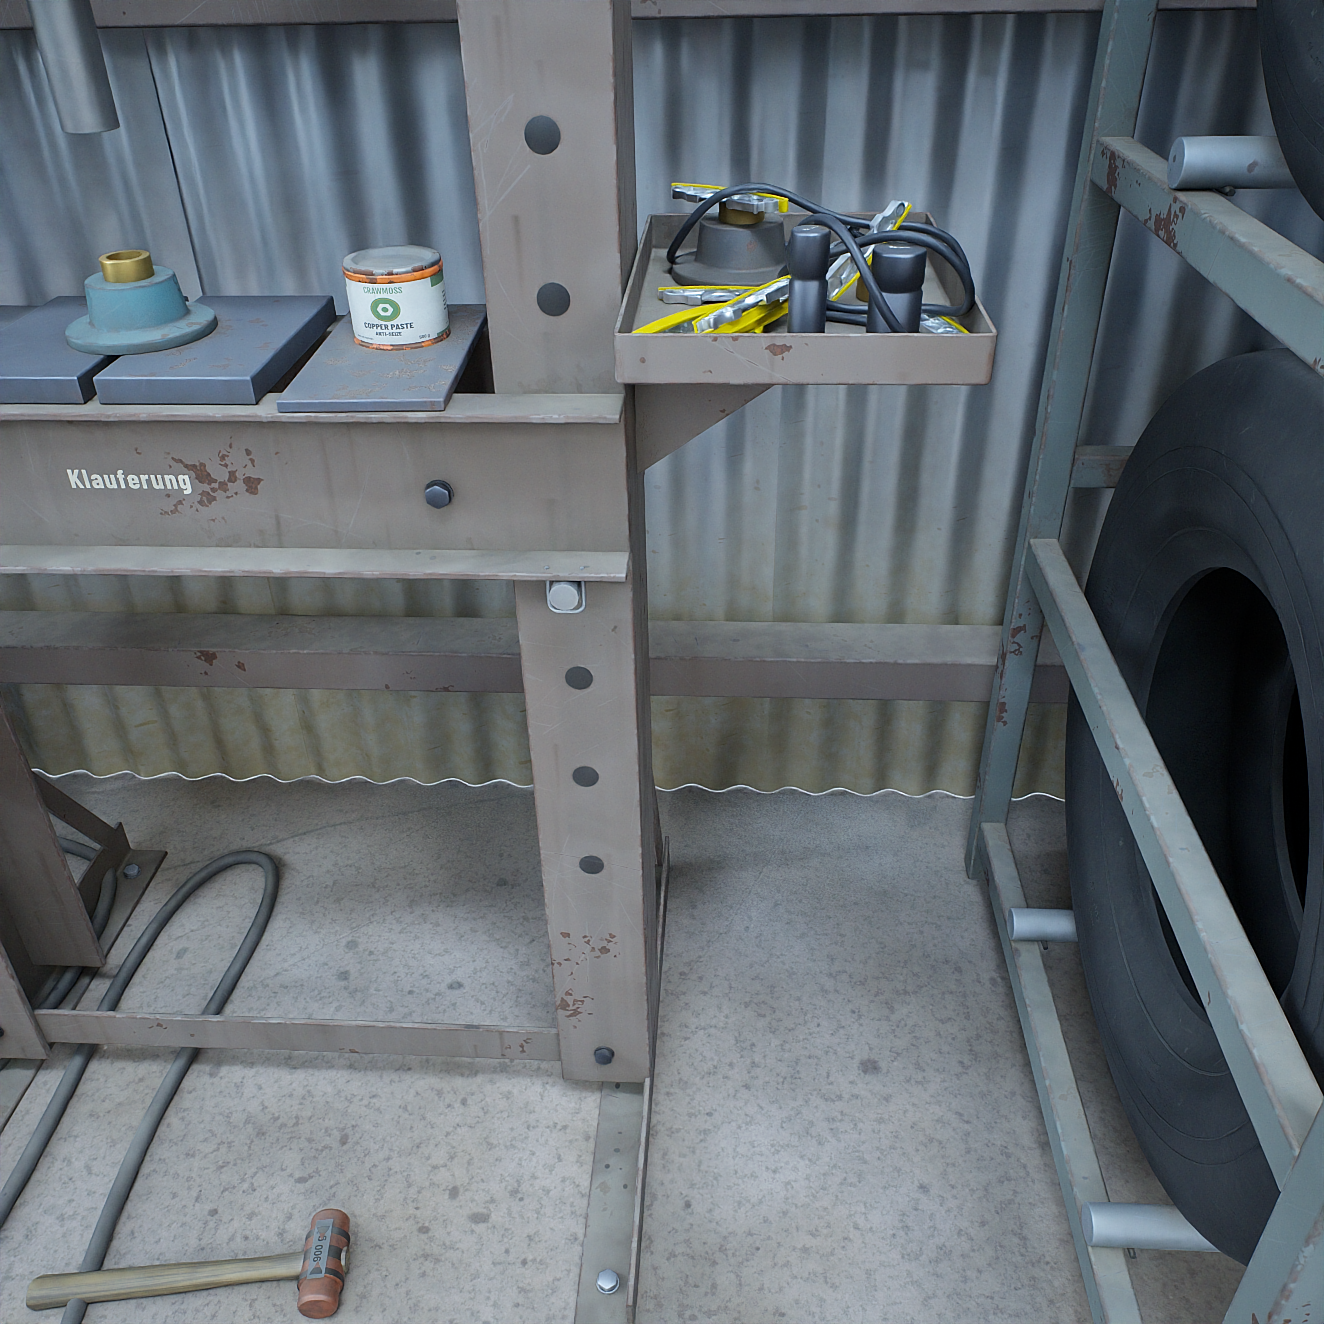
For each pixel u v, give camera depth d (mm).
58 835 1784
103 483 952
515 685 1630
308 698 1793
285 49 1318
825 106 1317
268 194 1391
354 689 1652
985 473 1541
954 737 1771
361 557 958
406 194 1384
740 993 1505
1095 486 1334
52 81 851
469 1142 1333
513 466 922
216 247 1430
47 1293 1175
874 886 1660
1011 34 1254
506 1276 1203
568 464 918
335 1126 1354
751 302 832
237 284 1458
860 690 1600
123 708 1820
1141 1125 1110
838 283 902
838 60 1291
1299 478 832
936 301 926
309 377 904
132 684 1670
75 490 957
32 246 1438
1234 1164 903
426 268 934
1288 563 830
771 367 777
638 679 1064
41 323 993
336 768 1865
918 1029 1452
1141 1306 1166
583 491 930
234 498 952
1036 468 1328
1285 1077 750
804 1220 1248
